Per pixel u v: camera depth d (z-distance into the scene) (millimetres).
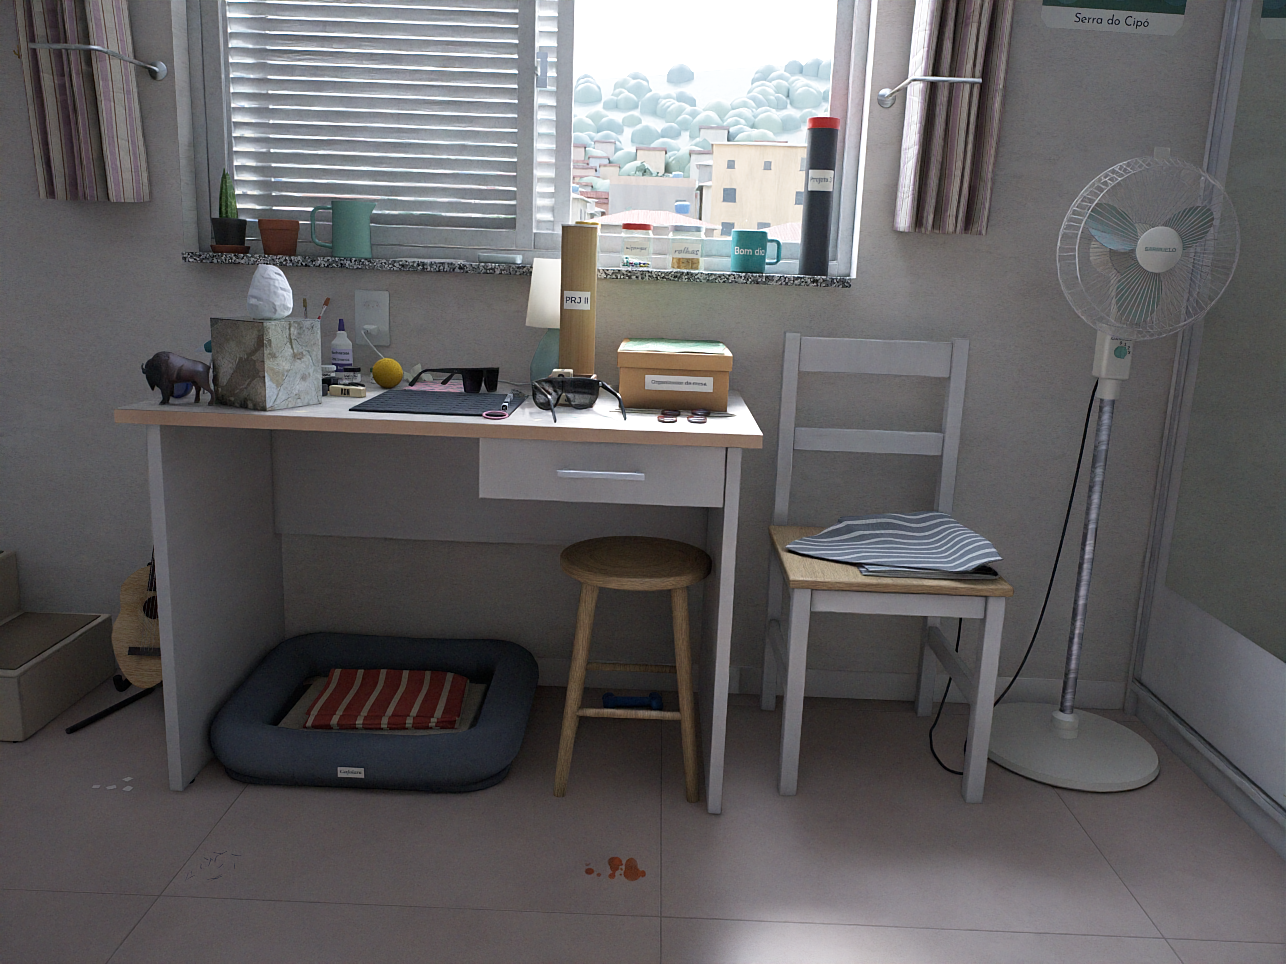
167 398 1772
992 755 2152
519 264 2237
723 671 1839
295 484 2293
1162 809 1992
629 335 2282
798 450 2331
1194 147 2181
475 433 1713
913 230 2120
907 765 2129
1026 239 2226
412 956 1495
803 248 2225
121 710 2240
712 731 1864
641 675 2444
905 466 2335
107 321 2292
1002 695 2262
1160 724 2293
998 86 2031
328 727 2038
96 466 2362
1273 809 1838
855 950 1545
